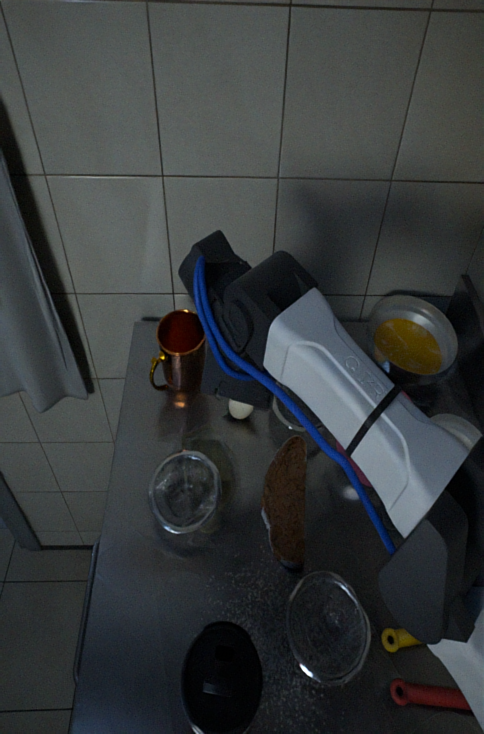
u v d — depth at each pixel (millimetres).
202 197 778
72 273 867
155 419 780
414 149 735
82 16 610
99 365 1023
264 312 399
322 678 541
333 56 648
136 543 660
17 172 741
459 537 319
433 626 360
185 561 647
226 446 754
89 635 590
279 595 625
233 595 623
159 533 669
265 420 786
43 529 1485
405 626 393
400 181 770
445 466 343
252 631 598
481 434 722
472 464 346
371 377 377
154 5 604
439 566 324
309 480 724
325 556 657
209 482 717
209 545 661
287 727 540
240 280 420
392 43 639
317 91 677
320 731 539
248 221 809
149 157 732
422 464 342
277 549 642
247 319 414
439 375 778
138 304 919
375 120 705
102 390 1075
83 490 1344
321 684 566
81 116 690
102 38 627
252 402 592
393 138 723
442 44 641
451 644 370
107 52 637
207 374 613
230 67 653
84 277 874
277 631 599
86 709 545
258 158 738
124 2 602
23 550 1554
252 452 750
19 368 929
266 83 668
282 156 737
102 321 944
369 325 859
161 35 626
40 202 775
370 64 655
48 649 1387
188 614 608
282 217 806
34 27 617
